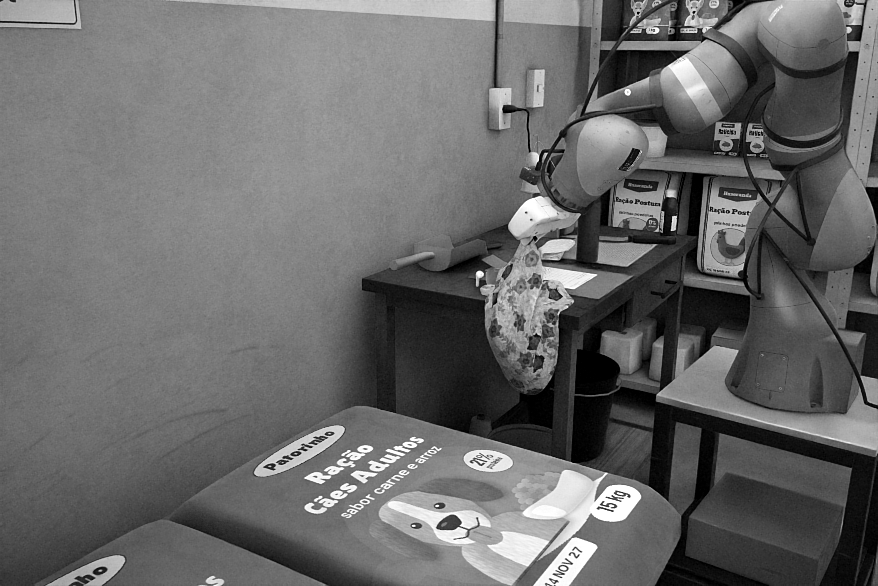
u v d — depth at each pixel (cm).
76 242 135.5
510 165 265.4
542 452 219.6
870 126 251.9
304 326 188.9
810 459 279.9
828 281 268.5
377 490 134.3
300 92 175.9
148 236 147.7
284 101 172.2
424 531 123.0
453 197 237.5
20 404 131.3
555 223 171.5
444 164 230.6
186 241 155.3
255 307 174.1
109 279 142.0
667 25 287.5
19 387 130.7
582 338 319.7
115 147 139.1
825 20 137.5
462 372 258.7
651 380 314.5
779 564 175.6
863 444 155.1
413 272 201.9
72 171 132.9
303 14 173.1
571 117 160.6
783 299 168.9
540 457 145.4
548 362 176.0
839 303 268.3
